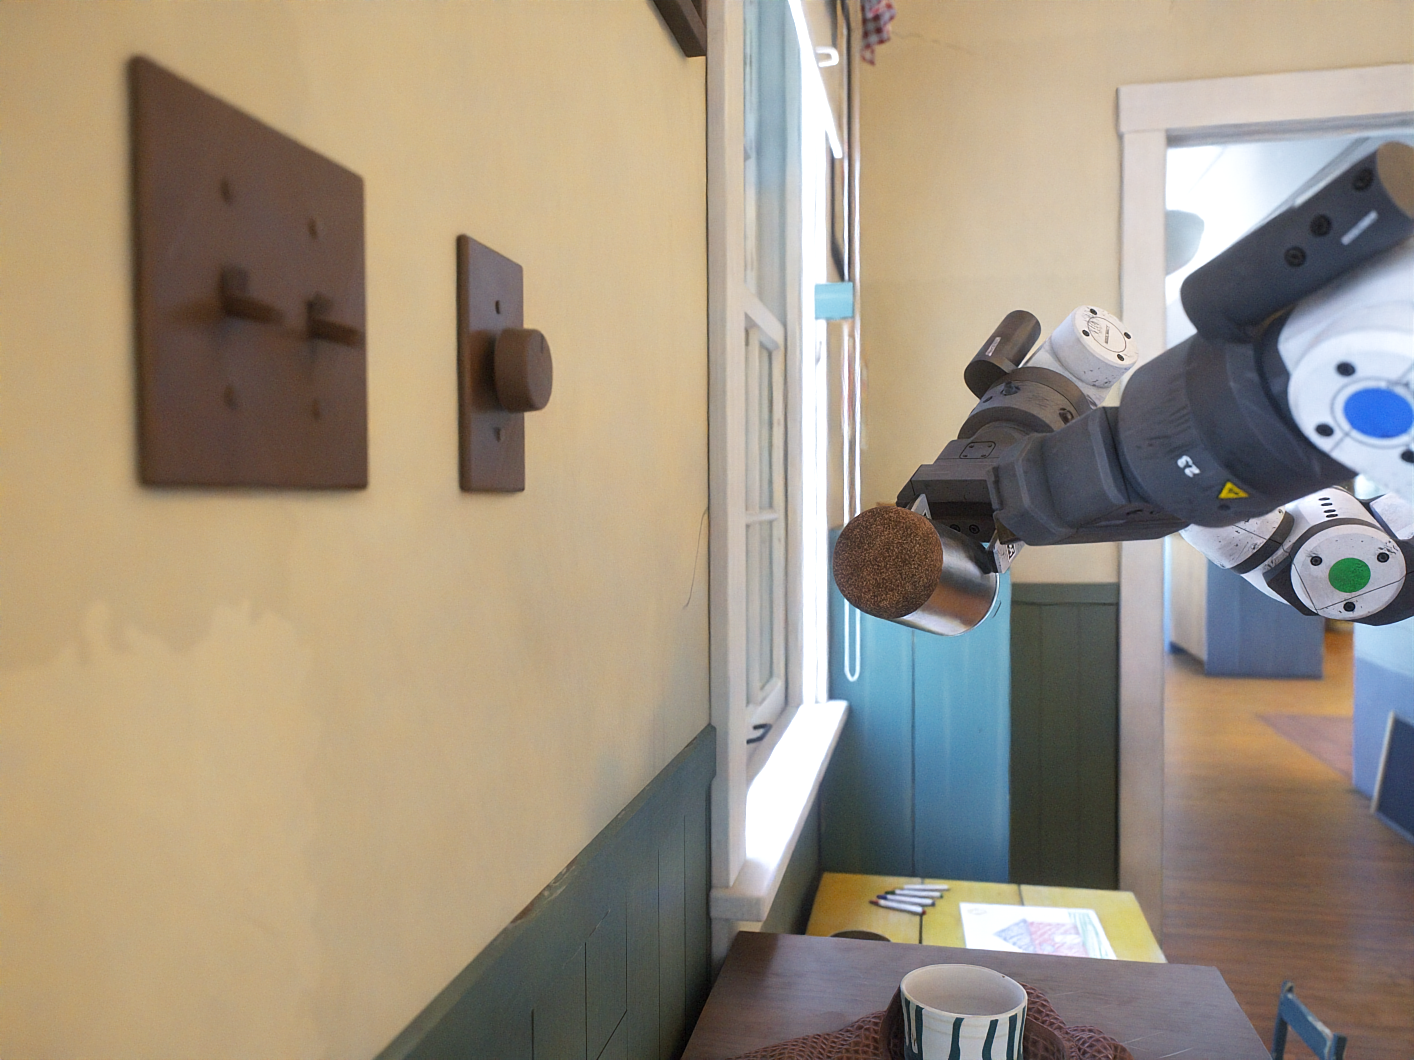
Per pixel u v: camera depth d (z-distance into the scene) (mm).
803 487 1940
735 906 1018
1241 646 7007
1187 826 3867
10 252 253
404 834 441
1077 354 874
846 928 1639
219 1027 327
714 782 1035
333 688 388
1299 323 436
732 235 1042
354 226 392
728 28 1021
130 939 290
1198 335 491
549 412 606
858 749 1979
